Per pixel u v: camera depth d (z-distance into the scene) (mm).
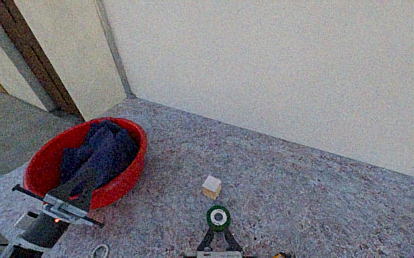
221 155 771
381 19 465
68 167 682
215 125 924
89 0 967
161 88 1006
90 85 1509
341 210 579
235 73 744
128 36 892
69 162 694
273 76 679
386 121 596
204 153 783
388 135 618
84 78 1488
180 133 888
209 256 363
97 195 507
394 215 561
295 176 680
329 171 691
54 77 2005
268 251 502
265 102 760
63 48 1370
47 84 2223
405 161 642
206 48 738
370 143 661
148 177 701
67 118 2406
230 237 477
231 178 684
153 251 512
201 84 860
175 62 853
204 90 873
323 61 577
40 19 1288
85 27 1110
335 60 561
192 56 791
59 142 697
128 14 815
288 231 538
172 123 949
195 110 985
